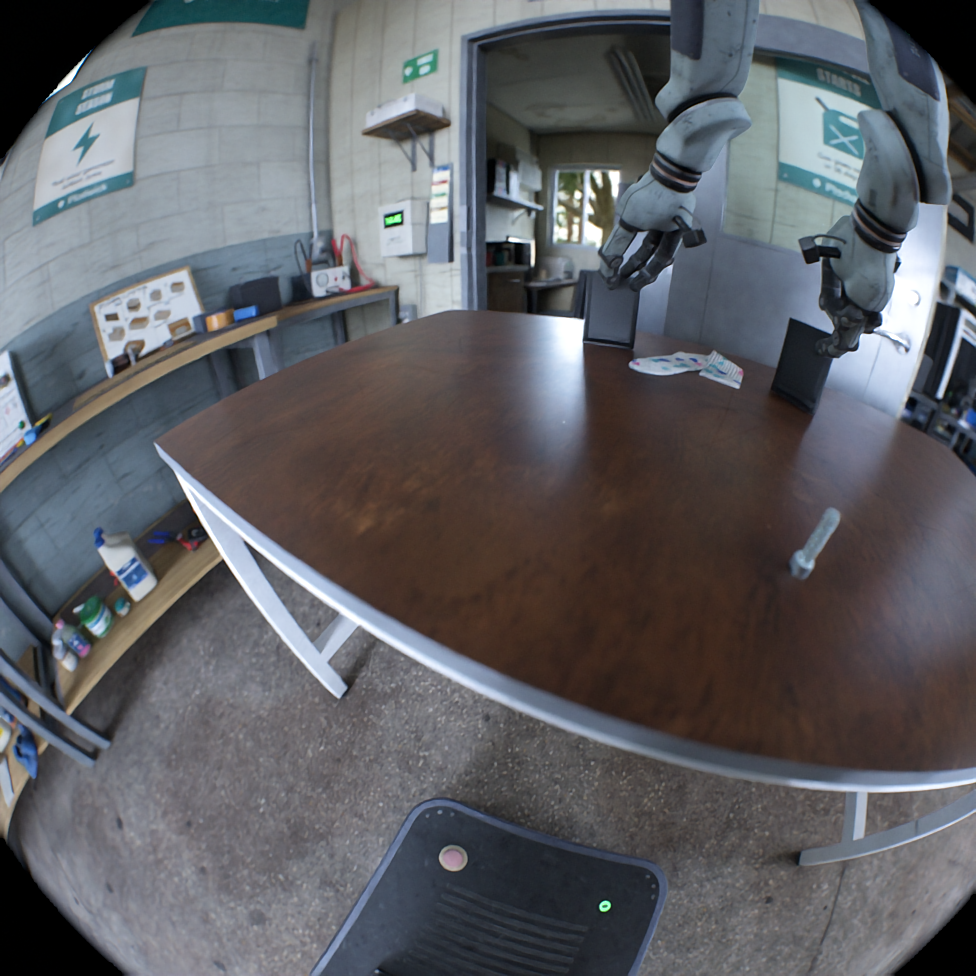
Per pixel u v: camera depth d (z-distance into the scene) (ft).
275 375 1.635
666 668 0.466
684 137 0.661
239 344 3.036
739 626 0.511
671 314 3.279
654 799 2.055
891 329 1.684
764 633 0.492
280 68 1.906
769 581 0.582
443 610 0.557
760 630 0.498
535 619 0.546
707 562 0.632
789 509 0.761
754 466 0.922
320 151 3.539
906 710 0.294
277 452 0.958
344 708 2.675
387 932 0.846
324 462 0.906
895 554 0.600
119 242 1.731
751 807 1.804
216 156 2.217
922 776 0.191
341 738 2.442
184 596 3.375
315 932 1.008
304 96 2.609
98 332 1.904
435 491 0.805
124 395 1.667
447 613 0.552
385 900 1.010
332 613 3.498
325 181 3.968
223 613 3.291
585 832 1.901
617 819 1.962
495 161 6.250
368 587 0.586
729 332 2.933
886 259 0.497
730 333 2.931
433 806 1.514
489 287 6.633
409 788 2.173
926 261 1.087
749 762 0.347
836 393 1.797
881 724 0.298
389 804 2.042
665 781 2.166
